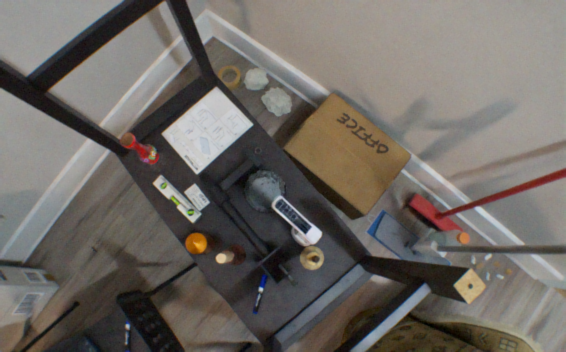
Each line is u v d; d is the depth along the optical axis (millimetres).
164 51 1489
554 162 840
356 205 1283
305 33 1178
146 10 782
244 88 1630
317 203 1230
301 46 1276
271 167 1253
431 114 1080
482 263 1480
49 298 1437
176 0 810
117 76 1334
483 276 1474
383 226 1493
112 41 1182
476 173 1175
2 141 1028
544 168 888
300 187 1240
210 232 1215
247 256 1201
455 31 733
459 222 1517
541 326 1430
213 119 1284
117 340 1015
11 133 1043
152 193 1239
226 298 1177
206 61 1137
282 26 1238
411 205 1440
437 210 1421
